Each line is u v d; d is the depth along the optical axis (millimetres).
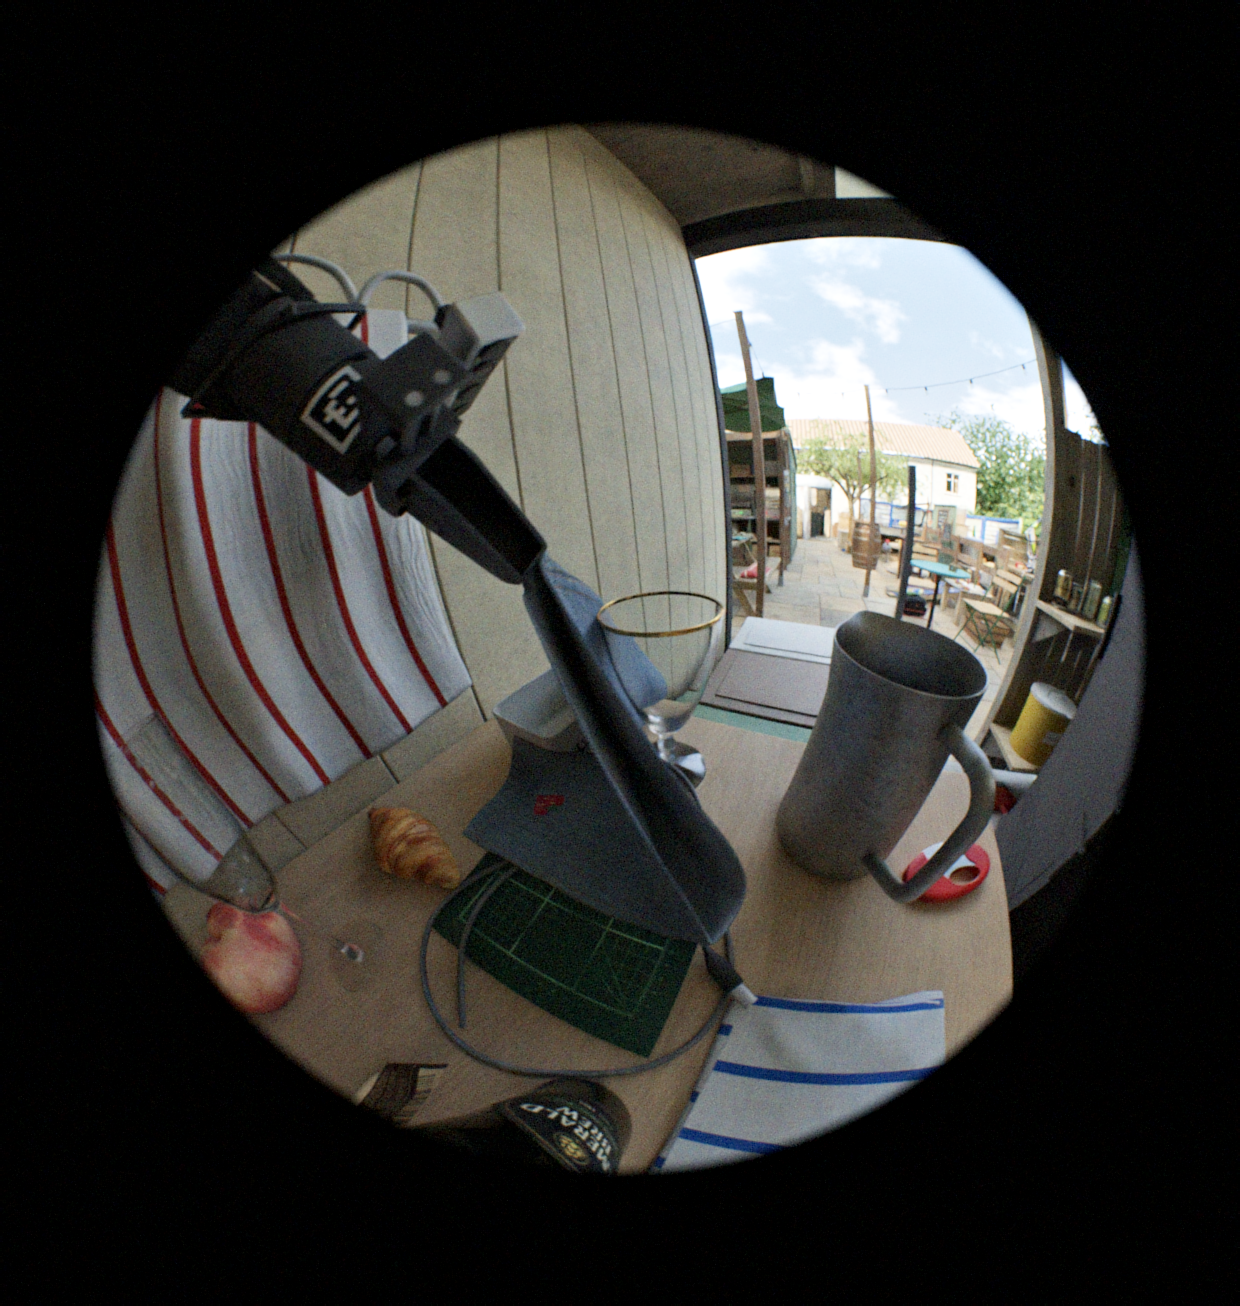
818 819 159
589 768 278
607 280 384
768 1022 78
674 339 651
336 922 128
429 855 186
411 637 224
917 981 64
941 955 68
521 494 390
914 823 168
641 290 478
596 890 181
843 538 6437
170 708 61
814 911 140
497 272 224
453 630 346
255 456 89
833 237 395
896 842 133
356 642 181
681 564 869
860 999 73
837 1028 60
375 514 176
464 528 110
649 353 565
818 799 159
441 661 250
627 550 629
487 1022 91
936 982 55
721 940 140
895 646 168
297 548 133
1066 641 421
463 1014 91
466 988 111
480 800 272
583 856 203
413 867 177
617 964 132
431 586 233
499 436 334
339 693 177
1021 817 367
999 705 714
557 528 458
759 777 264
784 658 1007
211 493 68
